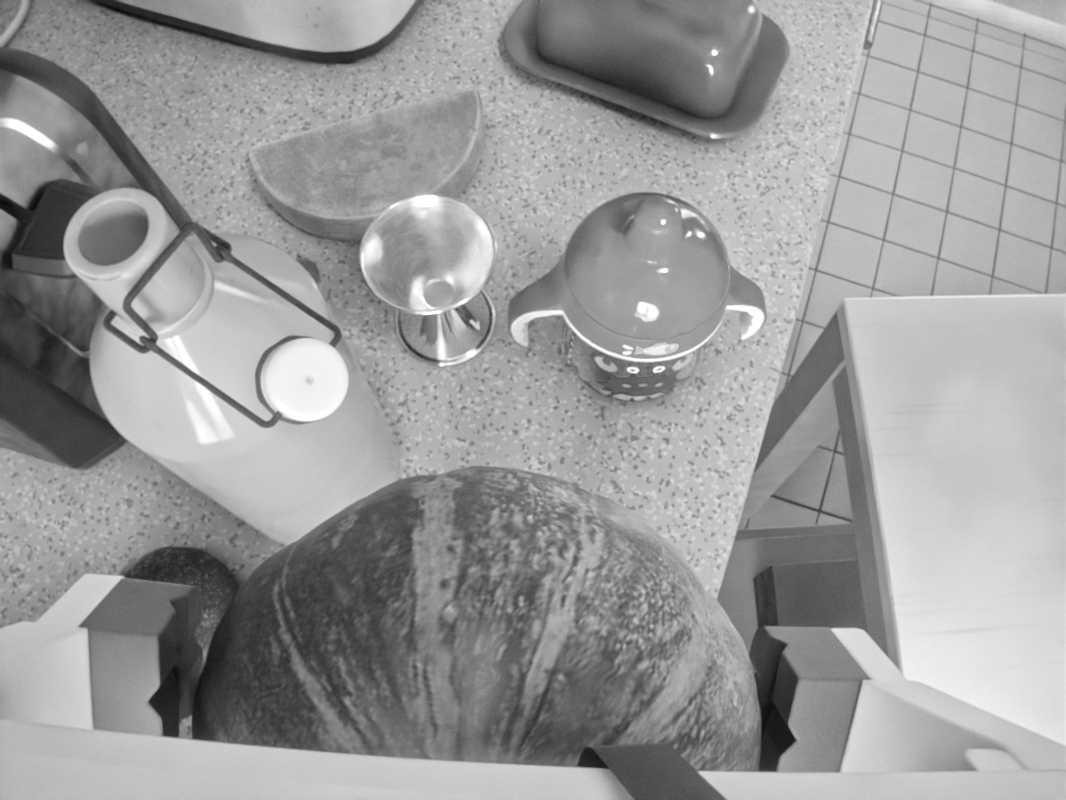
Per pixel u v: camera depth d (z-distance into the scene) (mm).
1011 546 470
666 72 507
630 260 377
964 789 68
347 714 91
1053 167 1593
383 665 91
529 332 489
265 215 515
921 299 520
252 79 549
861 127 1616
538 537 98
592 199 518
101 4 574
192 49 558
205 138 534
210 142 533
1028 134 1618
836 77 550
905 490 481
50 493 459
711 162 527
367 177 490
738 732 99
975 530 473
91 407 412
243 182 523
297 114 539
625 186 521
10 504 456
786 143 532
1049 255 1529
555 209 515
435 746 89
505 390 478
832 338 543
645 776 65
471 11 566
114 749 62
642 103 526
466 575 94
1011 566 466
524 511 101
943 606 460
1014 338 512
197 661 114
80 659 95
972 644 453
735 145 531
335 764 65
